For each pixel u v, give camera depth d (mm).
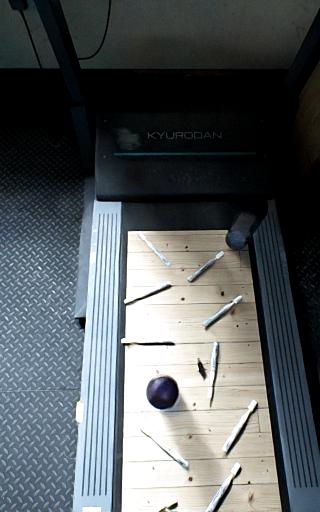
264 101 1275
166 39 1053
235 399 792
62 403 906
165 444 743
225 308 865
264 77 1169
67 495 825
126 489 716
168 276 909
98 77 1151
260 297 895
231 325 861
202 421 771
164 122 1007
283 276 911
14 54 1089
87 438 749
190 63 1139
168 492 716
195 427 766
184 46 1078
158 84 1186
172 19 993
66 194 1166
